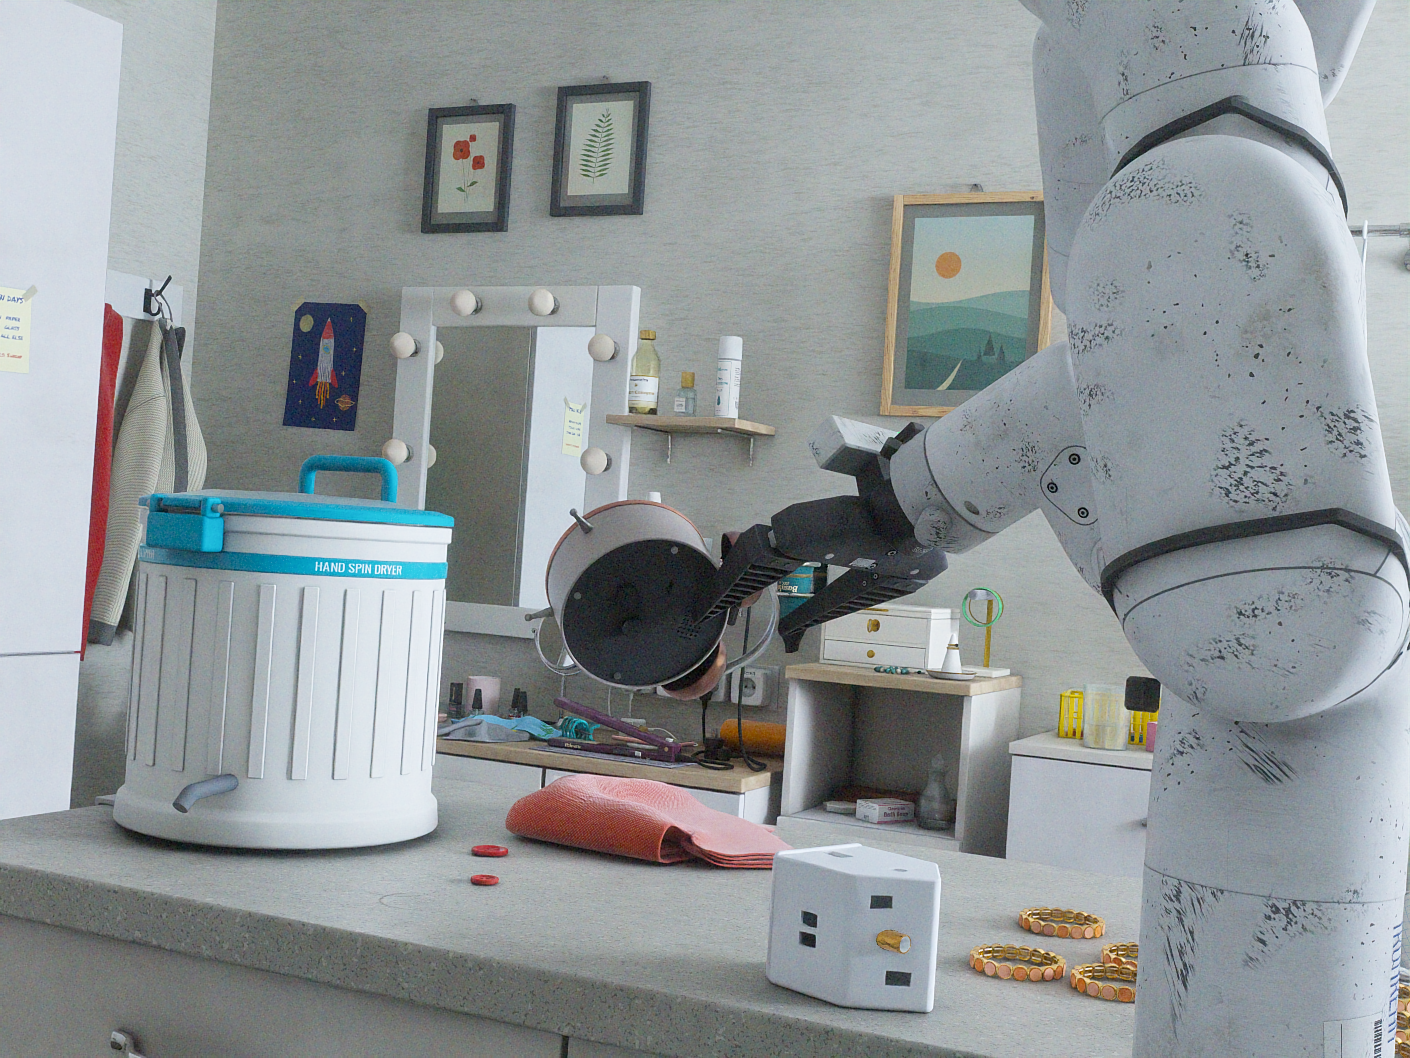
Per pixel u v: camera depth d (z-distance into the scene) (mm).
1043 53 824
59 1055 1229
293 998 1140
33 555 3133
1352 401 540
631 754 3194
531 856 1394
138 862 1270
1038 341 3275
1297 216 548
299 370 4071
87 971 1220
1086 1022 998
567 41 3781
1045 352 932
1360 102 3054
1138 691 589
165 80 4084
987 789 3101
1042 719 3263
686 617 1095
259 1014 1152
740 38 3596
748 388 3558
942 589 3359
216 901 1160
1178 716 654
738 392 3401
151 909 1174
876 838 3028
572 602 1068
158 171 4080
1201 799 624
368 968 1094
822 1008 991
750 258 3567
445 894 1230
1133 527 565
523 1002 1043
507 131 3818
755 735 3362
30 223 3084
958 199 3354
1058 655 3254
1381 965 611
